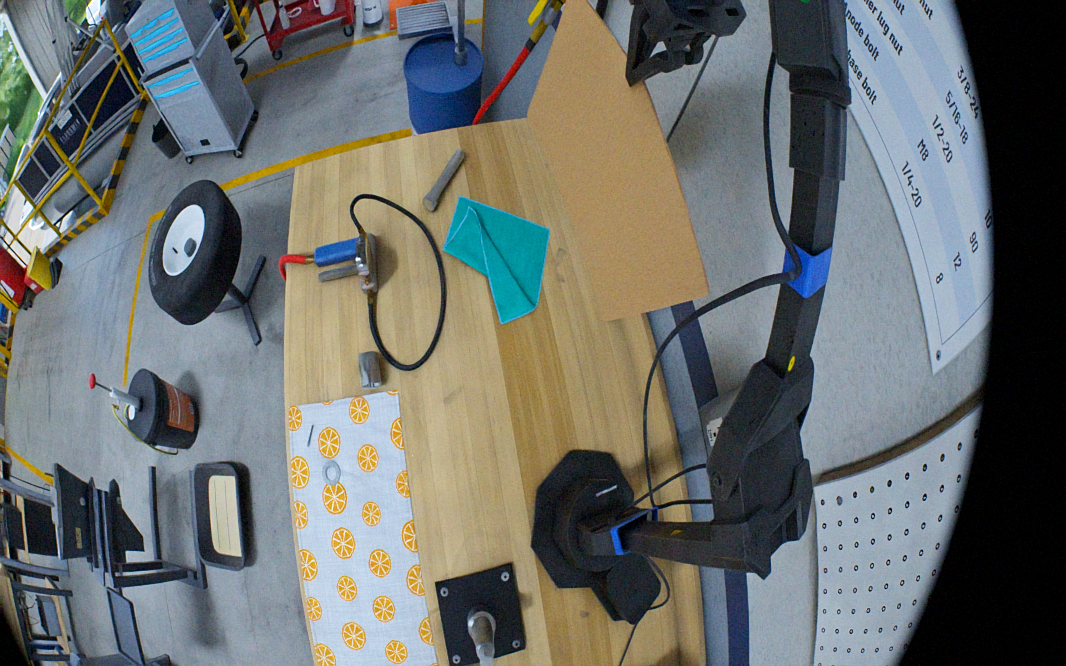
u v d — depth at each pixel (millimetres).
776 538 127
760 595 235
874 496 84
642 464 535
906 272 83
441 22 1299
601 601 435
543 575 469
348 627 420
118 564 588
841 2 64
